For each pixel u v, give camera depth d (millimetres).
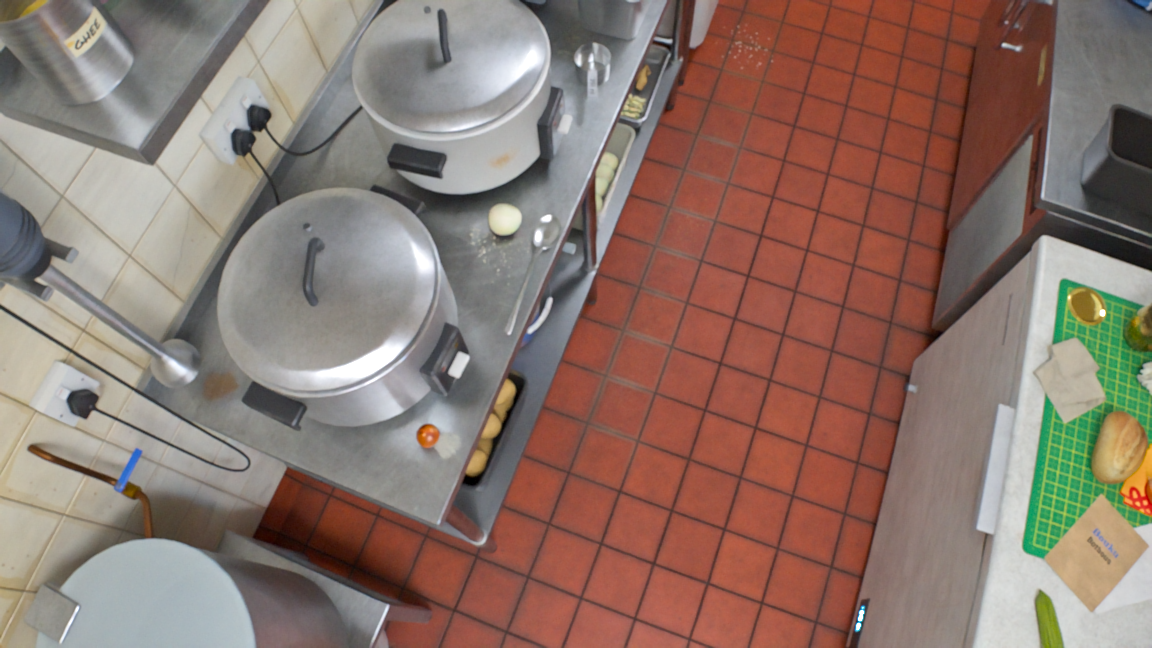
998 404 1464
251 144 1442
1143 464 1368
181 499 1681
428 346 1278
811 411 2318
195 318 1501
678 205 2625
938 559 1590
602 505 2228
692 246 2559
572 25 1797
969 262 2128
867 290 2474
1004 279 1753
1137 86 1736
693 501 2223
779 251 2542
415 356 1249
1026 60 2063
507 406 2026
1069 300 1517
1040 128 1831
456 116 1367
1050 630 1238
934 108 2764
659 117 2469
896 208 2594
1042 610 1259
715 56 2886
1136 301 1518
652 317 2462
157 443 1538
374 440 1408
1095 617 1273
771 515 2198
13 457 1166
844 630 2060
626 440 2304
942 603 1485
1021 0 2060
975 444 1609
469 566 2170
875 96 2790
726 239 2566
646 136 2431
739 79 2838
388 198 1316
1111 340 1482
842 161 2677
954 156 2674
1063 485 1369
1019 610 1287
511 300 1513
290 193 1634
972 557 1425
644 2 1706
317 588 1647
